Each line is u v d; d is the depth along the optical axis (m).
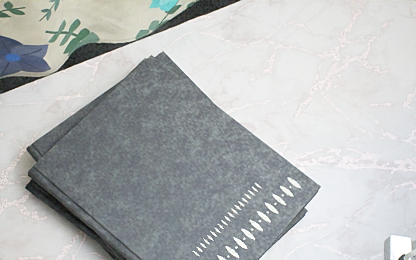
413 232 1.162
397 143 1.220
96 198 1.083
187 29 1.289
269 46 1.283
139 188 1.092
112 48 1.877
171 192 1.091
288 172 1.111
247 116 1.229
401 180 1.195
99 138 1.120
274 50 1.280
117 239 1.062
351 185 1.188
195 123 1.136
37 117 1.212
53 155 1.106
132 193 1.088
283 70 1.265
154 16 1.252
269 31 1.295
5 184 1.165
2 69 1.218
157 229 1.068
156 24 1.276
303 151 1.208
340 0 1.326
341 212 1.170
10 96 1.225
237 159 1.116
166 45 1.275
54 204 1.125
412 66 1.279
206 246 1.061
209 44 1.279
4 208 1.150
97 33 1.250
